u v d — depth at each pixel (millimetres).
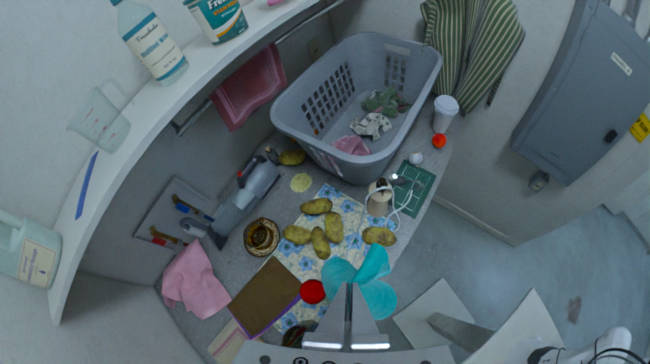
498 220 1150
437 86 720
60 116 273
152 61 302
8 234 126
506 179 872
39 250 190
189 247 737
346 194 731
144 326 491
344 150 793
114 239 525
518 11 314
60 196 328
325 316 134
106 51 308
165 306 678
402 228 631
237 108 523
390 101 820
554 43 282
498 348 337
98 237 469
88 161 364
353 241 649
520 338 320
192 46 453
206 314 613
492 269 1191
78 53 248
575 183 492
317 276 625
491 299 1090
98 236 468
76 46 234
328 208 682
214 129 708
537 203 774
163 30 287
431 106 812
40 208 272
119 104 405
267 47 501
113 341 328
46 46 163
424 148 734
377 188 525
